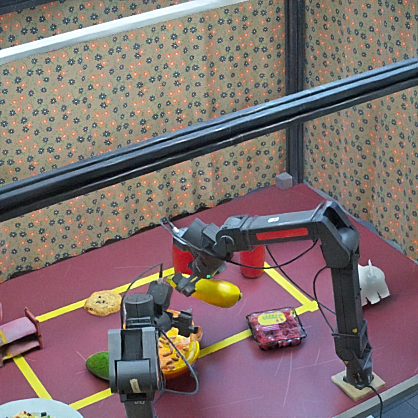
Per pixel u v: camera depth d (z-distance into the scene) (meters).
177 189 2.829
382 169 2.624
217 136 1.592
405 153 2.523
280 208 2.877
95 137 2.601
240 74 2.745
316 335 2.367
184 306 2.494
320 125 2.839
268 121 1.647
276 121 1.656
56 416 2.123
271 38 2.743
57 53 2.415
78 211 2.661
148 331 1.746
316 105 1.677
